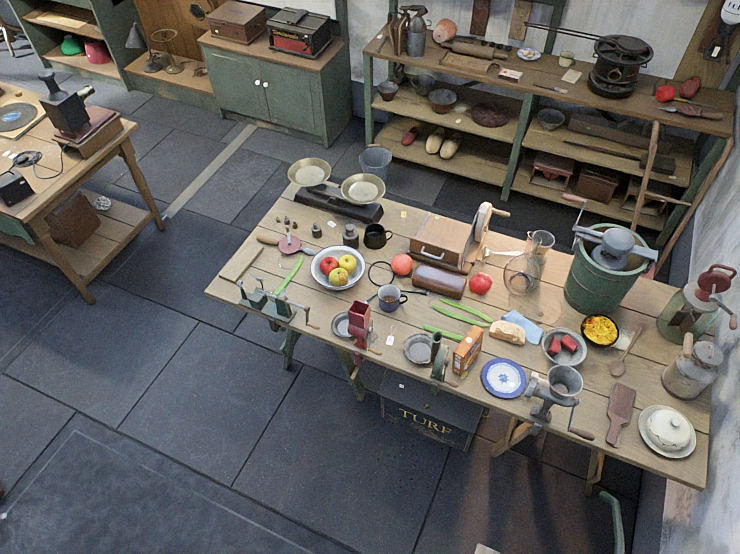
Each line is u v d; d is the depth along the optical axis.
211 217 3.363
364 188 2.206
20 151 2.597
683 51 2.767
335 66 3.470
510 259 2.134
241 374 2.671
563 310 1.977
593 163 2.959
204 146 3.809
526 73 2.870
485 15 2.918
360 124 3.951
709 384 1.784
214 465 2.388
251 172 3.627
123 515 2.260
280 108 3.666
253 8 3.493
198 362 2.716
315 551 2.165
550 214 3.346
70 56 4.409
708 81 2.737
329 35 3.431
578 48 2.976
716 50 2.520
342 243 2.198
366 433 2.472
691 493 1.786
